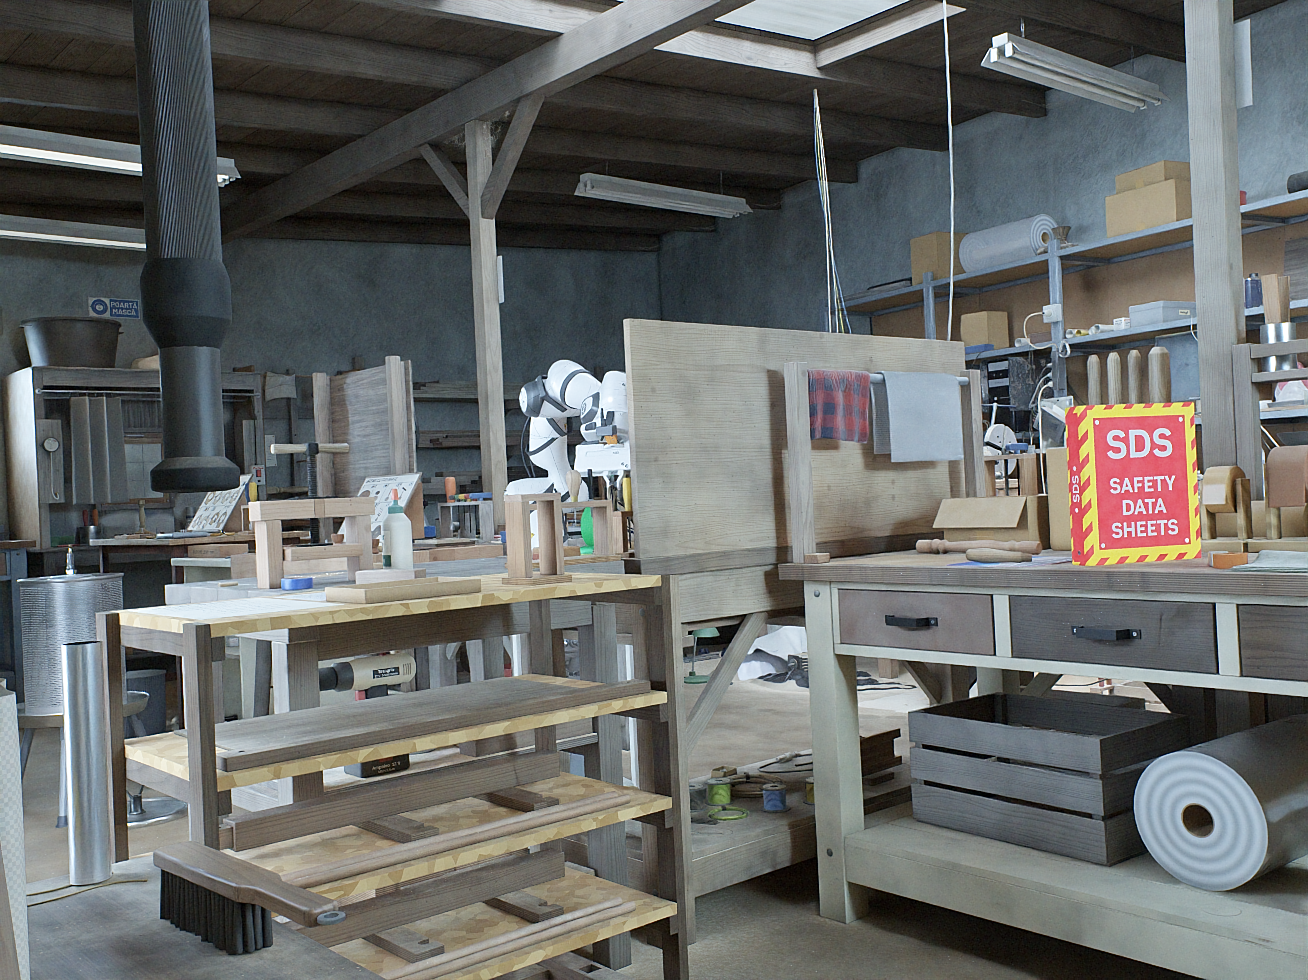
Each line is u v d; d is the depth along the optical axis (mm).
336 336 8745
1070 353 6962
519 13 4702
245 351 8314
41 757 5347
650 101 6110
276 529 2276
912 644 2678
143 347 7886
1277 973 2133
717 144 7560
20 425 7088
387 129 5880
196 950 1106
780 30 5607
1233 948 2187
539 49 4954
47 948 1134
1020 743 2688
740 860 2875
